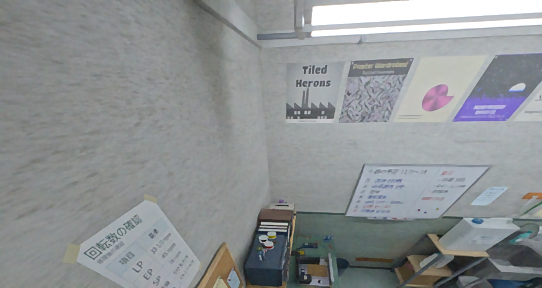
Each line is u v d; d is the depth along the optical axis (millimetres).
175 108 420
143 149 348
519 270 1627
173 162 431
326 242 2100
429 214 1782
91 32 250
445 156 1341
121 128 303
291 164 1501
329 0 411
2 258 194
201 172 552
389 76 1021
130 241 339
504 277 1815
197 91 493
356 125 1232
